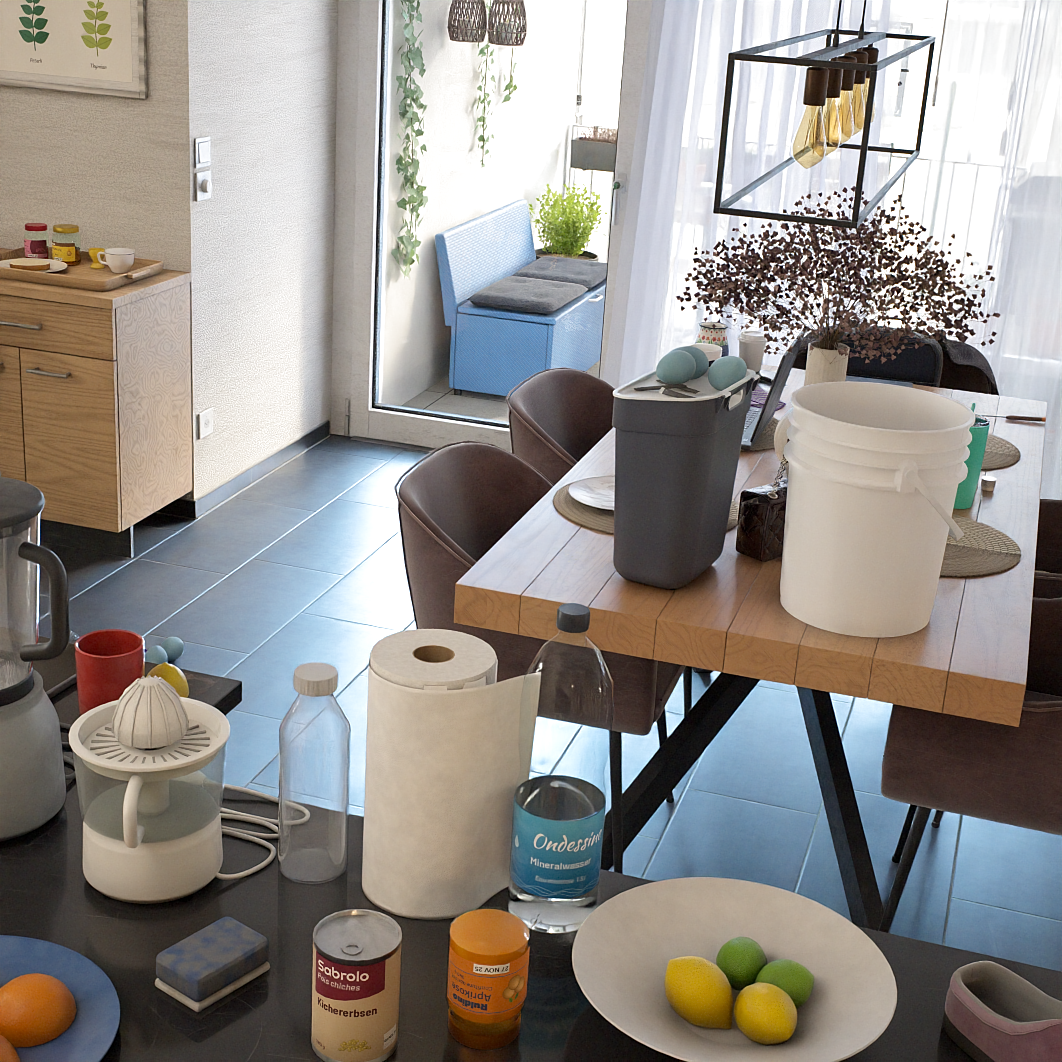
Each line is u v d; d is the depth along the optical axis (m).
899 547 2.641
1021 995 1.484
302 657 4.279
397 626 4.504
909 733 2.842
